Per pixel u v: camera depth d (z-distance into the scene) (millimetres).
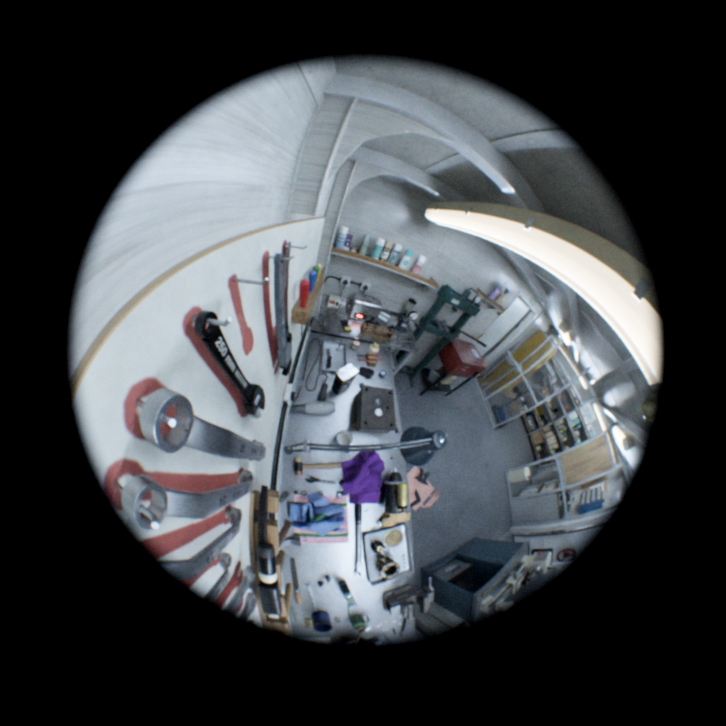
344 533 393
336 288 1437
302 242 376
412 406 2027
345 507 489
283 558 157
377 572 249
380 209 892
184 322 80
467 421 2128
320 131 104
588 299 107
